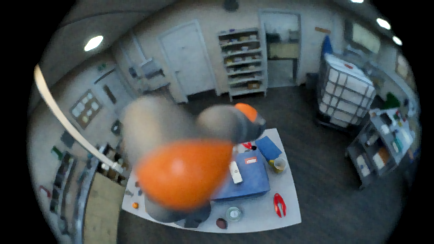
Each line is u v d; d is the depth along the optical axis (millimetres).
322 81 1525
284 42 3841
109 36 1044
